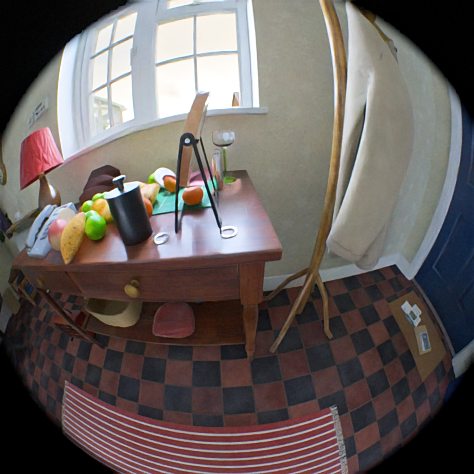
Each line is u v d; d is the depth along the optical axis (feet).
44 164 0.902
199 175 1.810
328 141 1.986
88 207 1.189
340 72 0.790
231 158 2.093
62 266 0.758
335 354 2.324
